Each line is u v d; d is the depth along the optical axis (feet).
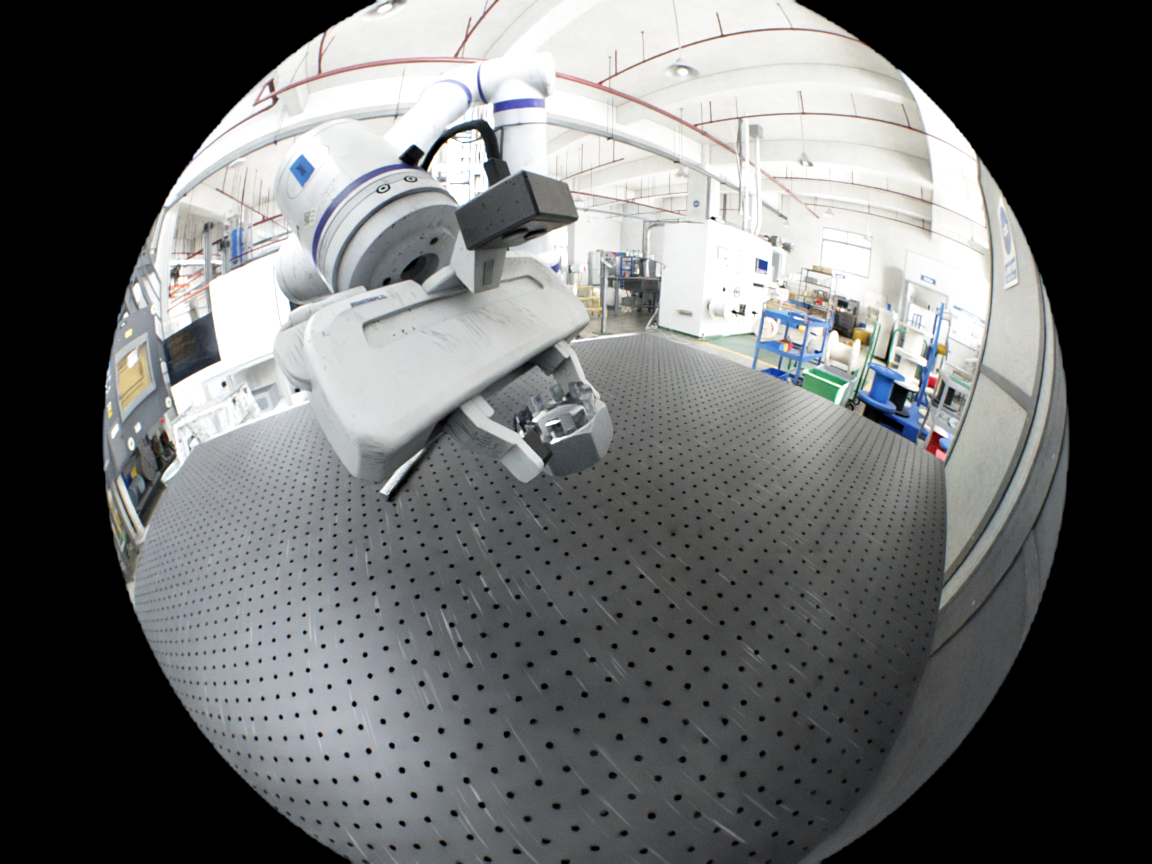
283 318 6.205
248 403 2.917
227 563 0.828
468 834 0.316
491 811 0.393
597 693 0.731
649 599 1.020
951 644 0.608
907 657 0.589
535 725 0.637
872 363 6.725
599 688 0.744
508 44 5.693
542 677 0.770
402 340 0.392
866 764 0.321
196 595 0.585
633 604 1.004
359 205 0.369
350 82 5.442
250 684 0.440
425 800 0.378
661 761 0.539
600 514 1.398
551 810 0.417
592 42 6.752
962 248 11.332
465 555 1.164
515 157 1.664
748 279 16.031
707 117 13.450
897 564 0.980
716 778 0.468
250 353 5.220
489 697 0.698
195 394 4.931
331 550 1.080
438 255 0.548
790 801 0.332
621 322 18.703
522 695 0.715
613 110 13.834
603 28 5.582
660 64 8.238
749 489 1.539
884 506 1.337
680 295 15.555
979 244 8.937
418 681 0.701
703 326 15.348
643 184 33.828
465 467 1.675
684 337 15.779
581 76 10.034
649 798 0.444
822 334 23.775
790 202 26.187
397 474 1.495
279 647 0.629
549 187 0.374
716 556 1.175
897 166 7.918
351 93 6.030
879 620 0.775
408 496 1.441
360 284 0.453
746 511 1.397
